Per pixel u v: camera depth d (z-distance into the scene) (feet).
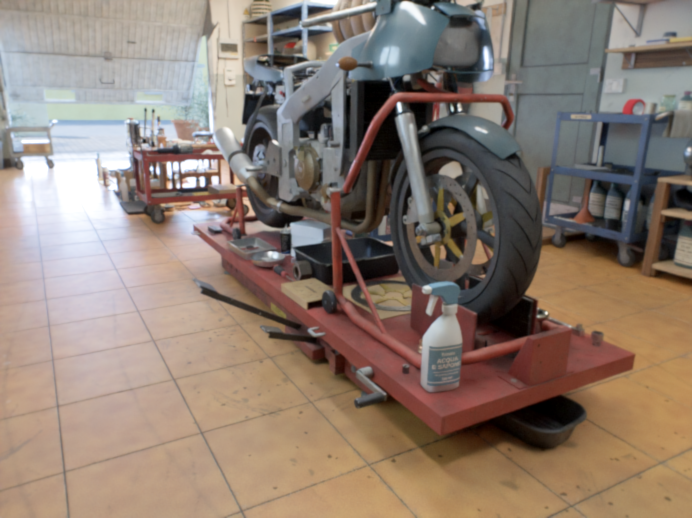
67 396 5.563
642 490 4.342
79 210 14.424
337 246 5.749
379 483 4.354
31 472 4.458
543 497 4.238
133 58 25.237
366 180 6.436
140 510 4.056
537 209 4.611
